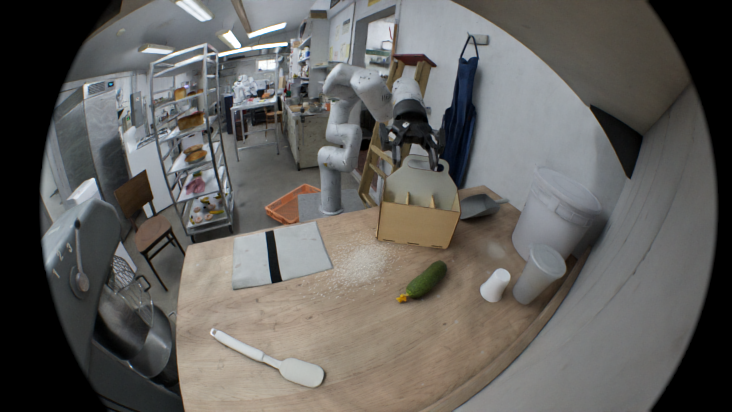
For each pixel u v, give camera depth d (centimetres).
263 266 53.0
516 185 93.3
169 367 34.7
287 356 34.8
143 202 102.2
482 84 95.4
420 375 34.4
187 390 19.1
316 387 30.4
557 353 12.5
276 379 29.9
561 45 13.9
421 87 125.6
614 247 19.2
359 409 27.6
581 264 48.8
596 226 56.5
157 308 51.8
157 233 102.2
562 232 49.9
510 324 43.6
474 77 98.3
